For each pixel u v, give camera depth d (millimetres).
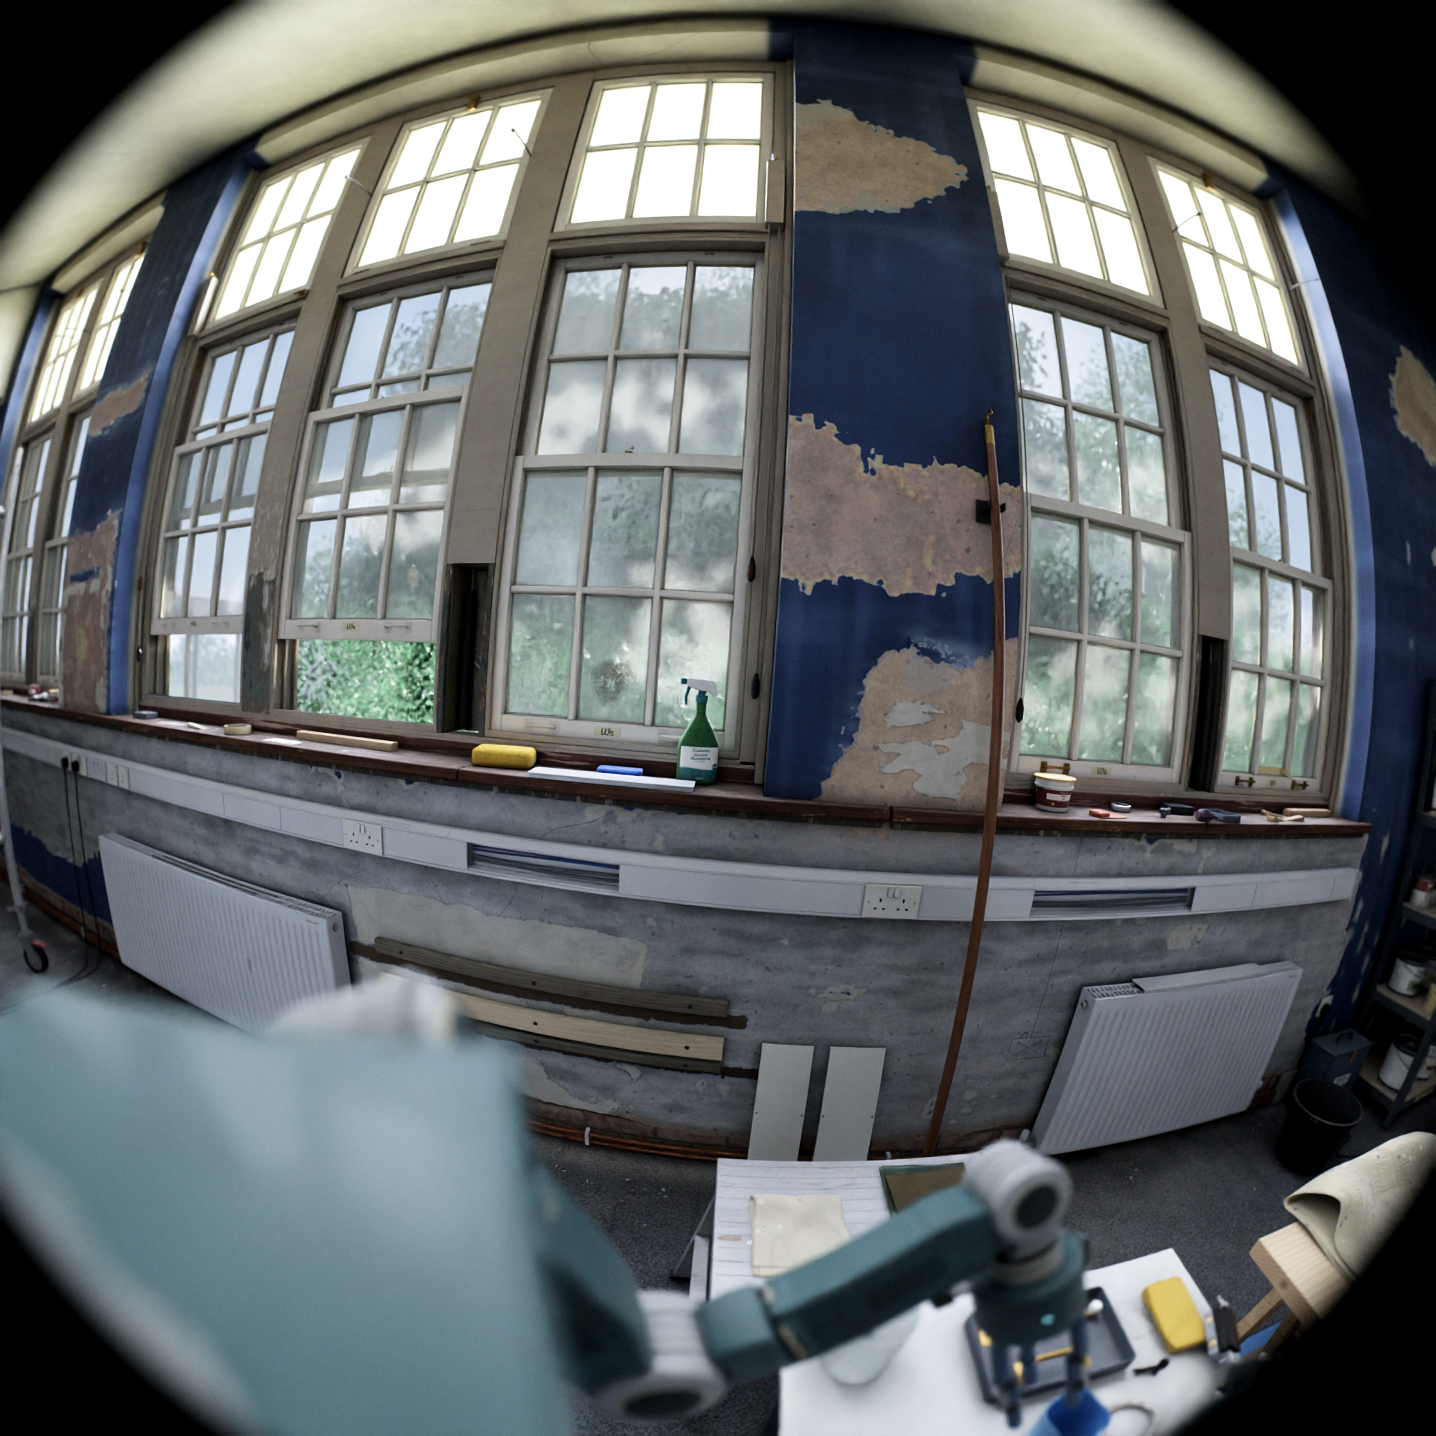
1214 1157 1202
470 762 1573
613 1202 1349
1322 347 1181
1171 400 1420
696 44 1290
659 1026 1523
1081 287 1353
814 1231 834
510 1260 82
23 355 1656
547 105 1456
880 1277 291
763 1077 1472
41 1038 84
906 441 1338
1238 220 1228
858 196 1271
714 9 1159
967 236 1253
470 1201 95
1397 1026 1255
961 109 1185
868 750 1412
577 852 1457
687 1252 1065
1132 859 1364
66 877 1808
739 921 1476
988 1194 320
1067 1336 376
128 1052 99
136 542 1694
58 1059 82
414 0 847
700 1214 1329
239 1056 118
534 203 1498
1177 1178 1174
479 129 1508
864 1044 1476
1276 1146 1111
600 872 1483
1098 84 1081
